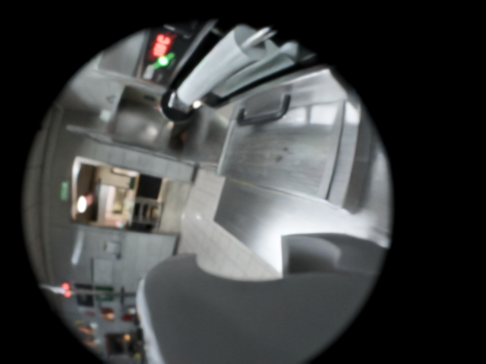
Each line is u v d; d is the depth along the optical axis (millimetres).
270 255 365
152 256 3147
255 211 433
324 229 263
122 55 255
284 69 204
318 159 201
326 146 190
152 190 5029
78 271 2517
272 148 282
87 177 5733
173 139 1565
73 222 2298
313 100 196
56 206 2102
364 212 202
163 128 1344
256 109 300
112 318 1588
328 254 53
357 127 149
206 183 2671
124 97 1108
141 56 206
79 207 5205
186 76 333
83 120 1966
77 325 2715
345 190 164
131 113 1315
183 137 1463
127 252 2889
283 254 103
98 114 2003
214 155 728
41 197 1937
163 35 152
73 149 2023
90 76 782
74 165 2099
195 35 148
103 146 2233
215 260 2105
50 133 1763
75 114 1874
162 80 288
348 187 162
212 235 2268
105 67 249
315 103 201
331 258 51
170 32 146
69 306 2548
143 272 3152
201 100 368
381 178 179
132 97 1202
